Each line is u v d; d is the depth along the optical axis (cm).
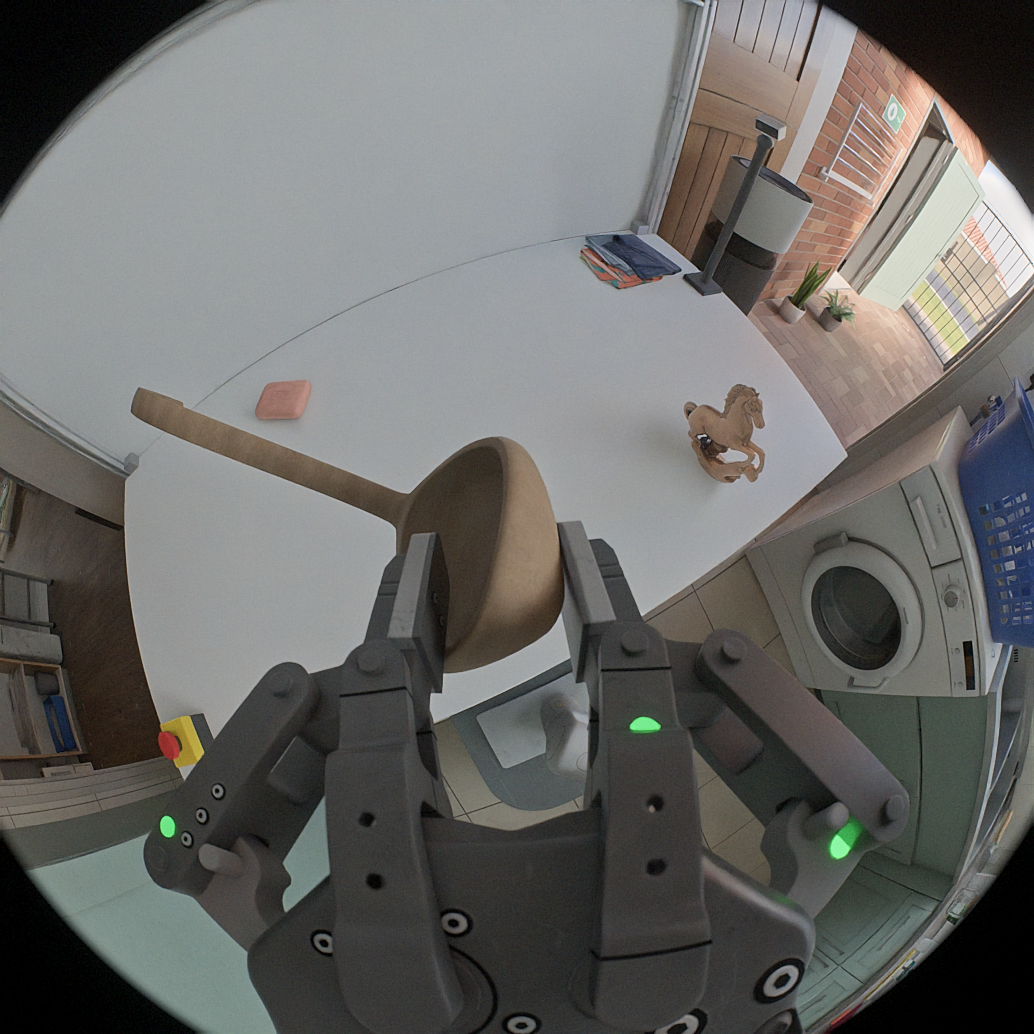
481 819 92.9
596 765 5.0
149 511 43.6
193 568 41.1
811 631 84.4
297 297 45.4
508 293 53.7
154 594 39.7
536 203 48.7
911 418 65.4
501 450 10.2
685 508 43.5
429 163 34.4
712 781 94.2
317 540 42.4
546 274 55.3
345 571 41.4
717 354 50.8
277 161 22.8
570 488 44.1
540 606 7.8
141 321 28.3
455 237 50.0
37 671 63.7
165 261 24.2
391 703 5.4
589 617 6.9
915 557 46.0
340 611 40.0
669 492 44.0
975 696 24.1
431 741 6.6
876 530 57.0
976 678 25.0
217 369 46.7
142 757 86.4
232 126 13.9
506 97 26.5
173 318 32.6
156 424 13.8
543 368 49.0
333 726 5.7
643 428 46.5
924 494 40.4
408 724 5.1
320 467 16.7
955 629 33.8
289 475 16.4
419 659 7.1
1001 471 20.3
